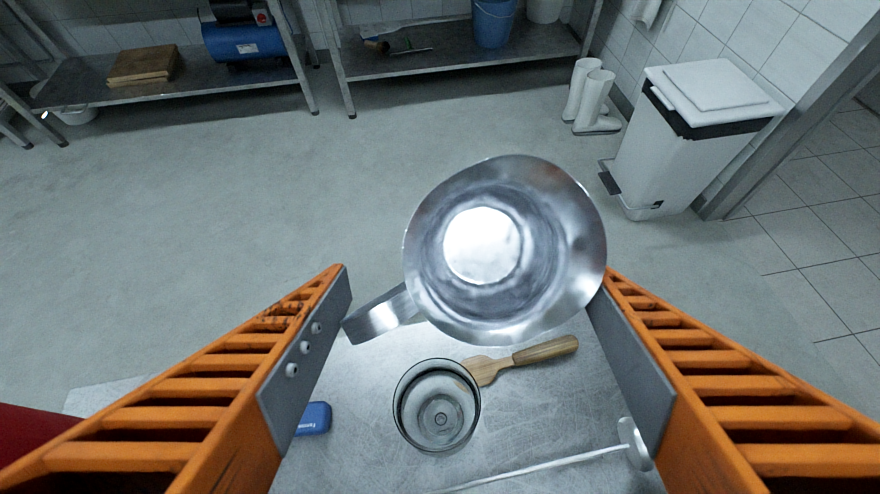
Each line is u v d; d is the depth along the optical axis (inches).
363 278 60.99
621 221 67.36
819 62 45.05
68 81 78.88
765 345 54.07
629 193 65.31
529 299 6.31
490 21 78.20
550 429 16.83
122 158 77.97
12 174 75.49
